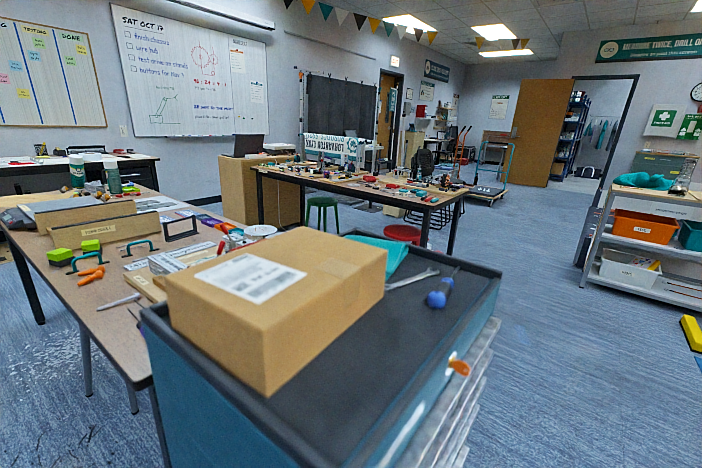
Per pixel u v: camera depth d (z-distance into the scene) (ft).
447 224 13.378
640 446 4.415
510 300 7.858
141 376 2.022
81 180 6.035
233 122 14.308
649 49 17.892
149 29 11.049
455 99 32.994
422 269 2.476
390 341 1.659
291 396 1.307
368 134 21.207
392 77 24.375
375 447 1.105
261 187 9.959
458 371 1.703
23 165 8.048
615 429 4.640
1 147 9.078
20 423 4.275
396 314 1.890
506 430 4.524
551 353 6.105
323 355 1.537
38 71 9.245
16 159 8.762
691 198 7.105
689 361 6.110
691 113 17.568
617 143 19.677
